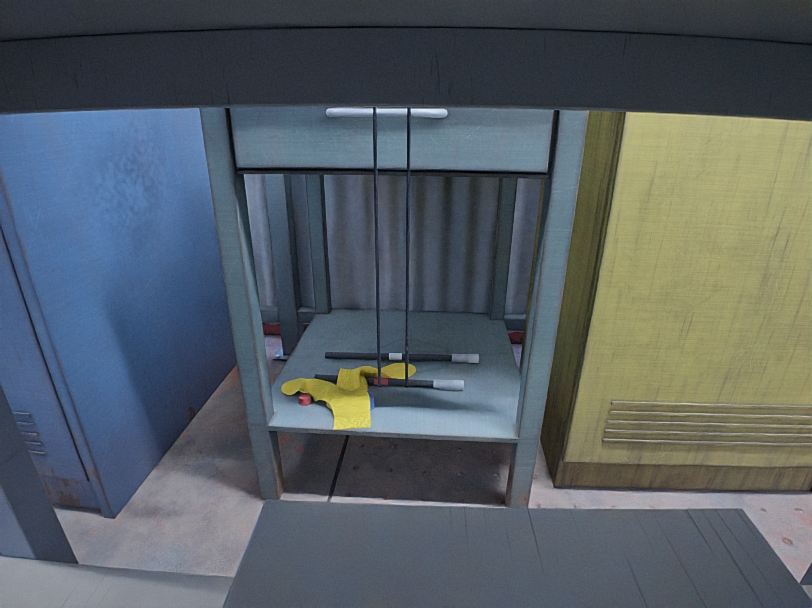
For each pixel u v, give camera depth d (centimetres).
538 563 19.8
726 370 79.7
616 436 86.8
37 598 47.1
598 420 85.6
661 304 75.7
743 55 28.8
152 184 94.8
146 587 49.2
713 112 30.3
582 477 94.1
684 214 69.6
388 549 20.4
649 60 29.2
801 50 28.4
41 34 28.6
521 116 59.5
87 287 77.3
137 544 80.4
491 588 18.7
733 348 78.0
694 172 67.0
